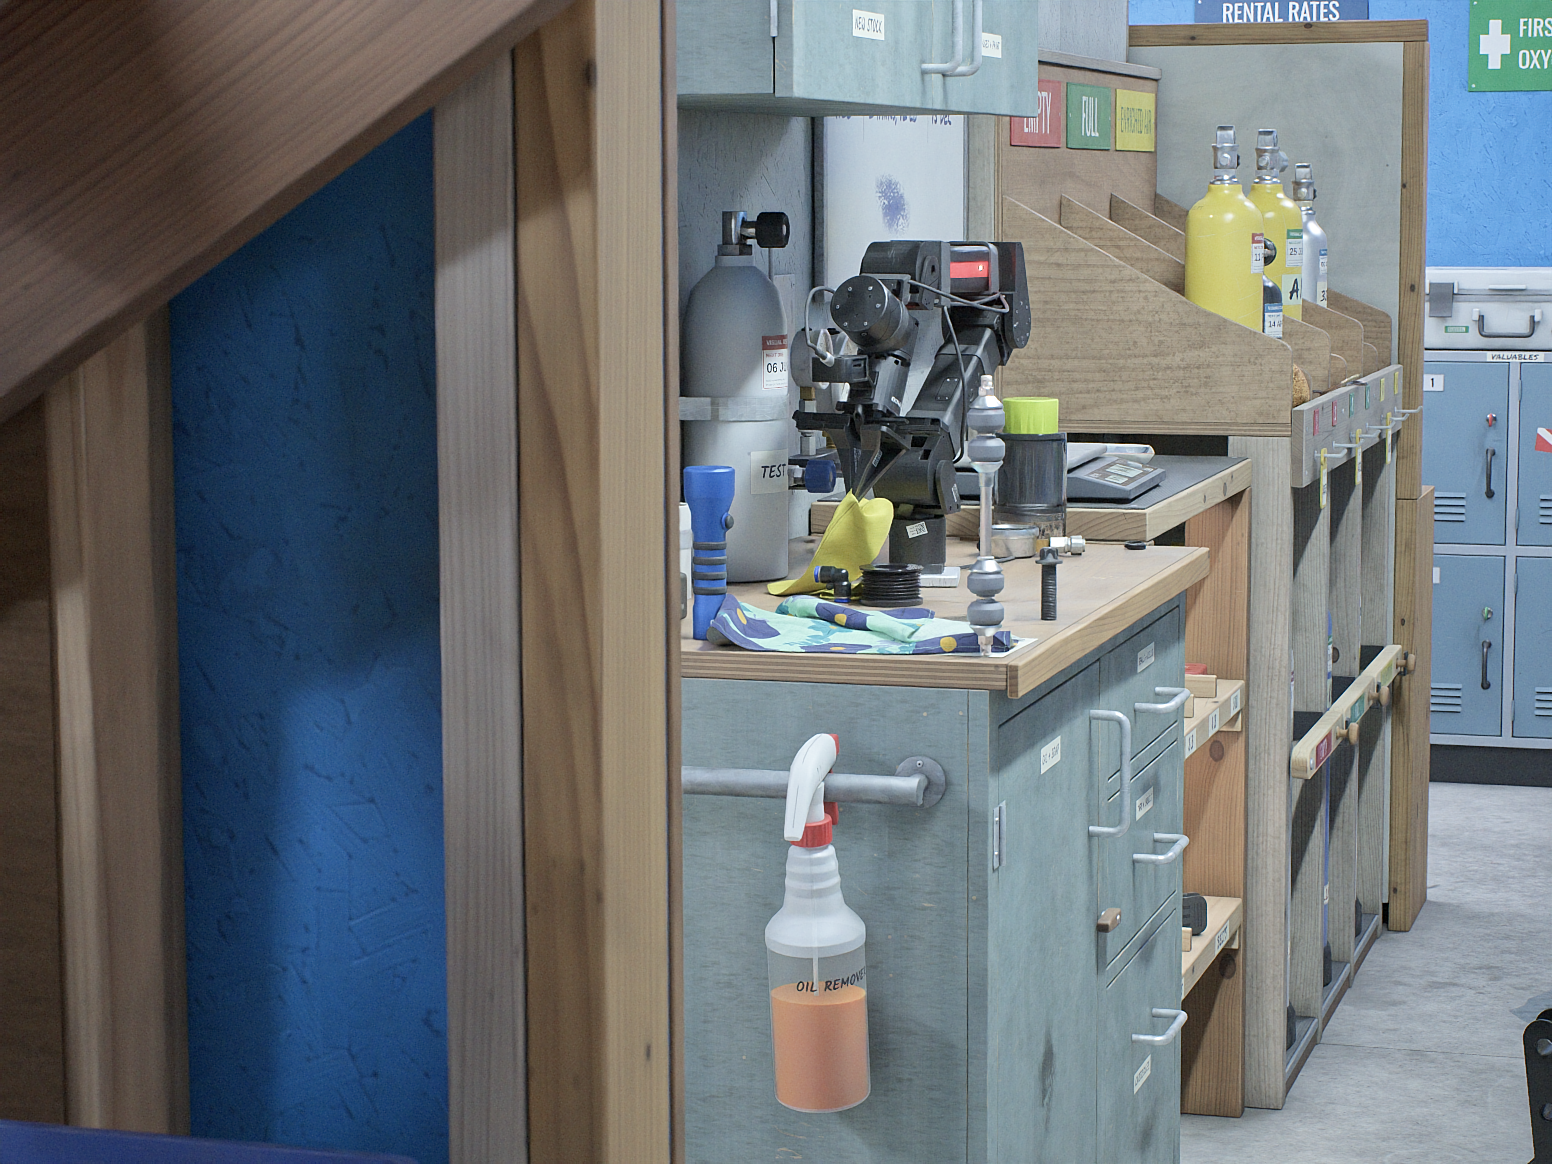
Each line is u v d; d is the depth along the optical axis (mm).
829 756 2924
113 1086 1569
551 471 1458
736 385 3500
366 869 1605
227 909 1630
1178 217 5815
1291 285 5075
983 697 2940
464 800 1488
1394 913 5891
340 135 1389
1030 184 4891
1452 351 7214
